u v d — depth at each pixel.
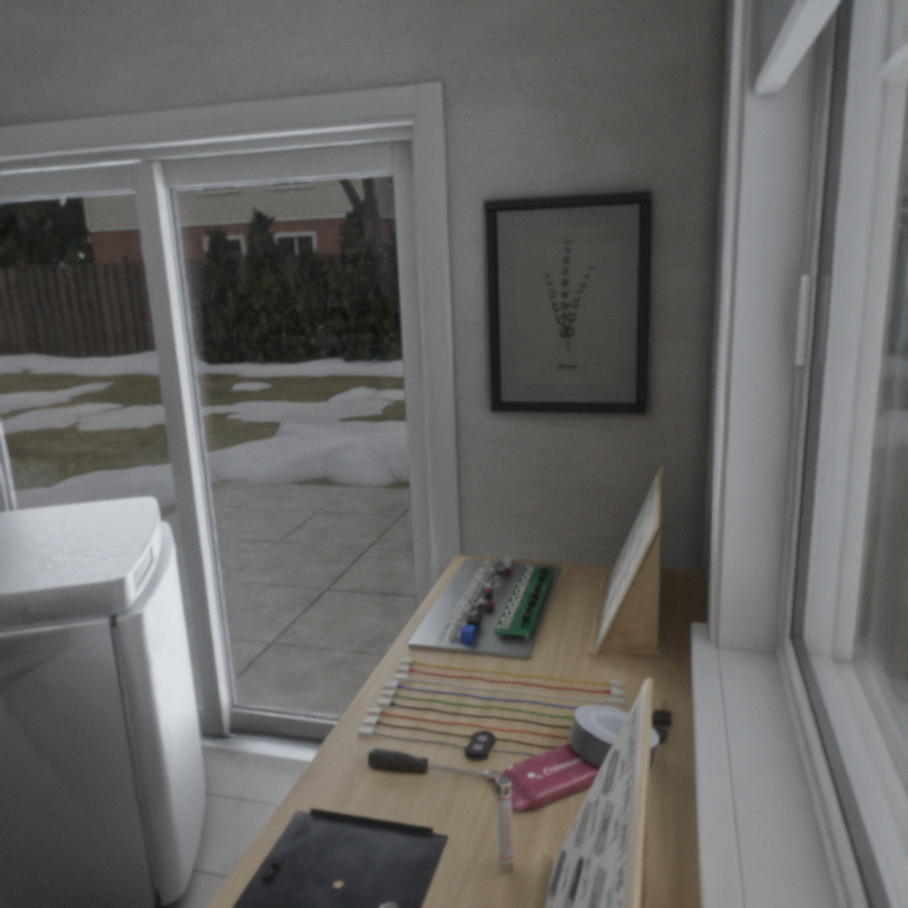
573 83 1.940
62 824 1.974
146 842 2.062
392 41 2.031
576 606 1.898
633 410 2.075
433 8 1.984
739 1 1.218
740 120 1.247
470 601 1.883
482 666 1.639
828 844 0.943
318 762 1.348
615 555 2.216
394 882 1.080
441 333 2.174
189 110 2.210
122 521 2.315
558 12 1.910
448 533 2.322
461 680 1.589
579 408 2.112
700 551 2.147
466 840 1.154
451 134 2.049
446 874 1.093
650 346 2.047
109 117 2.283
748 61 1.210
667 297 2.006
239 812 2.500
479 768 1.315
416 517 2.499
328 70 2.094
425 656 1.690
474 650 1.686
